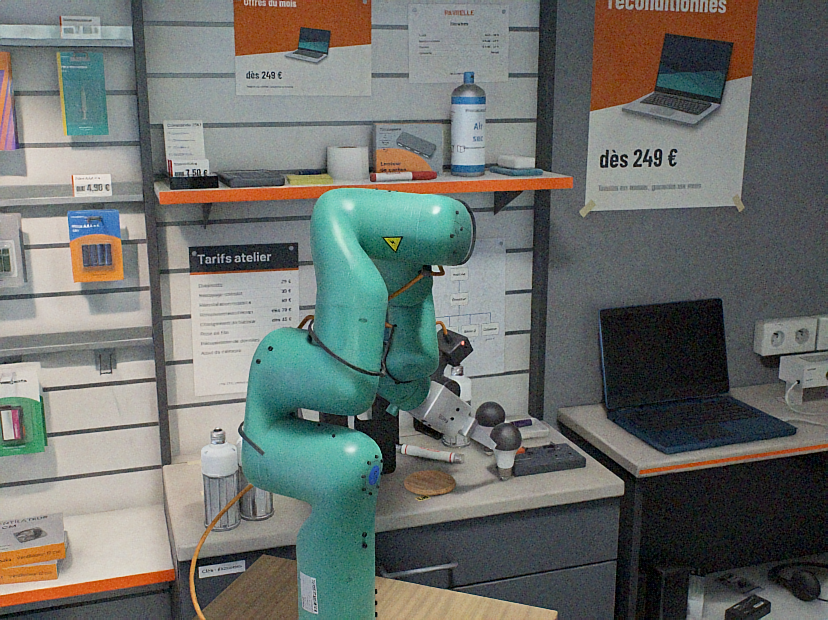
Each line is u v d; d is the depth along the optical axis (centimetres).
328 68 180.8
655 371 211.5
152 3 168.8
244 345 187.7
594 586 180.5
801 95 218.5
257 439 113.2
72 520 182.8
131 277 178.3
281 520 160.5
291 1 176.0
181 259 180.4
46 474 181.5
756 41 211.7
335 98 182.6
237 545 154.9
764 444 193.5
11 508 180.9
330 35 179.5
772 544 242.9
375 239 113.5
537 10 191.2
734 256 222.6
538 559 175.2
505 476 175.1
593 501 176.1
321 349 109.5
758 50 212.4
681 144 211.3
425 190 174.2
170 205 177.5
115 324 179.3
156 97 172.5
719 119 212.9
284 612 131.3
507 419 207.9
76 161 170.8
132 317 179.9
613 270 213.4
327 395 109.2
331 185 168.8
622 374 208.7
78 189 169.3
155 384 184.1
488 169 195.5
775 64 214.5
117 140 172.1
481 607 132.5
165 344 183.0
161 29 170.3
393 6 182.1
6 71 158.0
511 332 205.5
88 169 171.7
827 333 231.2
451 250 114.4
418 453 186.3
